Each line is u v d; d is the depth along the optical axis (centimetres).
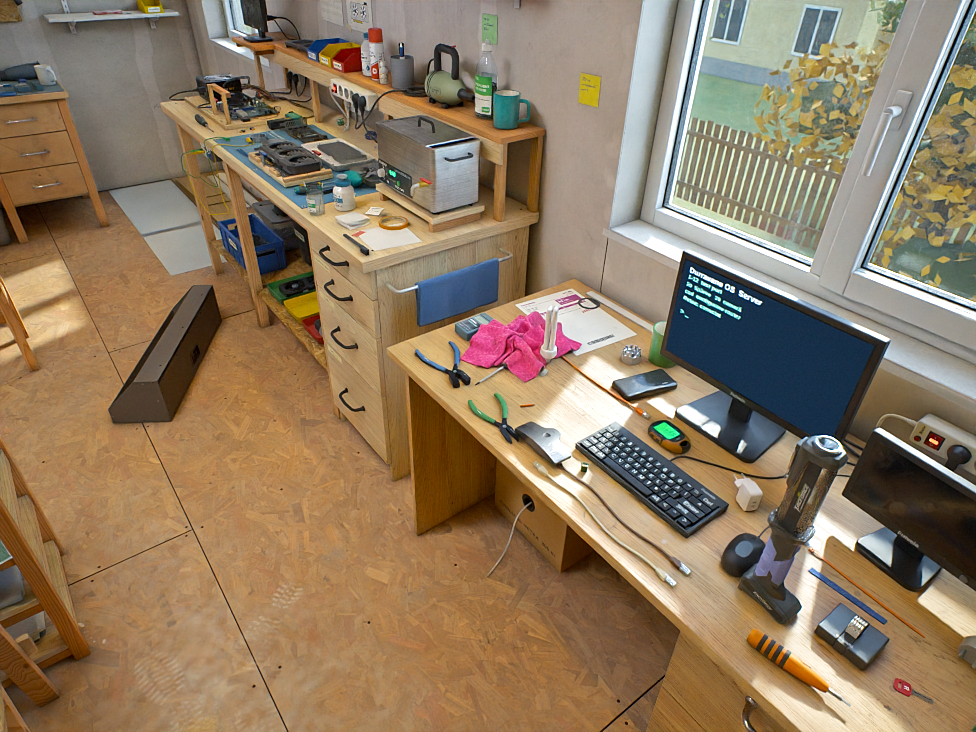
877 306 141.6
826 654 101.5
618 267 186.9
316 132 269.2
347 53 254.6
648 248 175.3
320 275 215.0
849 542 119.6
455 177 186.8
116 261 365.8
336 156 239.7
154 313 321.3
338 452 243.1
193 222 411.4
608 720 165.3
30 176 368.1
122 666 174.4
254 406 264.1
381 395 206.9
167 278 350.9
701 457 137.1
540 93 189.0
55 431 249.6
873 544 117.8
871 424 141.0
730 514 124.4
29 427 251.1
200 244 385.7
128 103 434.7
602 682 173.3
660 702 124.5
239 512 218.4
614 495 127.7
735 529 121.4
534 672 175.1
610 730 163.3
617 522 122.1
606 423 145.5
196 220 414.1
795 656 98.3
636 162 178.0
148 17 418.6
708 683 110.4
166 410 251.7
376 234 190.0
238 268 319.7
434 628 185.0
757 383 135.1
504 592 195.1
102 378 277.3
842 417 122.2
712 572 113.4
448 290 192.2
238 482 229.6
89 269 357.3
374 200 211.8
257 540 209.1
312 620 186.3
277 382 277.5
